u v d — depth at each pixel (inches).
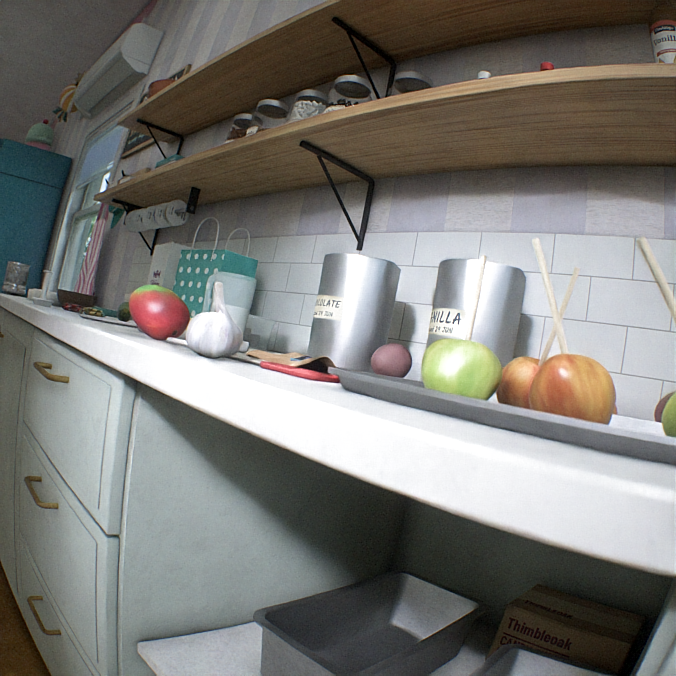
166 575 22.93
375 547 34.93
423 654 21.76
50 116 186.91
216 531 25.00
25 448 34.25
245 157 45.16
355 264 33.02
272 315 52.01
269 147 41.71
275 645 20.50
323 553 31.06
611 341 28.76
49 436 28.93
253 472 26.41
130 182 60.78
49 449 29.04
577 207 31.75
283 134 38.35
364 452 10.41
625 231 29.07
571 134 27.67
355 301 32.91
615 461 8.96
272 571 28.08
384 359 30.14
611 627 21.06
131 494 21.39
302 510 29.29
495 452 8.49
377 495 34.22
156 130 74.37
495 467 8.36
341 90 41.92
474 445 8.83
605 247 29.75
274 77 53.15
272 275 53.06
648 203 27.98
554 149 30.50
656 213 27.53
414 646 20.51
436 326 28.76
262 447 26.68
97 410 22.77
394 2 35.61
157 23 108.68
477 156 35.23
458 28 37.41
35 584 31.14
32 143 157.88
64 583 25.39
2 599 43.04
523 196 34.88
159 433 22.26
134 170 90.28
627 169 29.18
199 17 87.13
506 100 26.08
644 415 26.45
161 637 22.76
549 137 29.04
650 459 9.82
